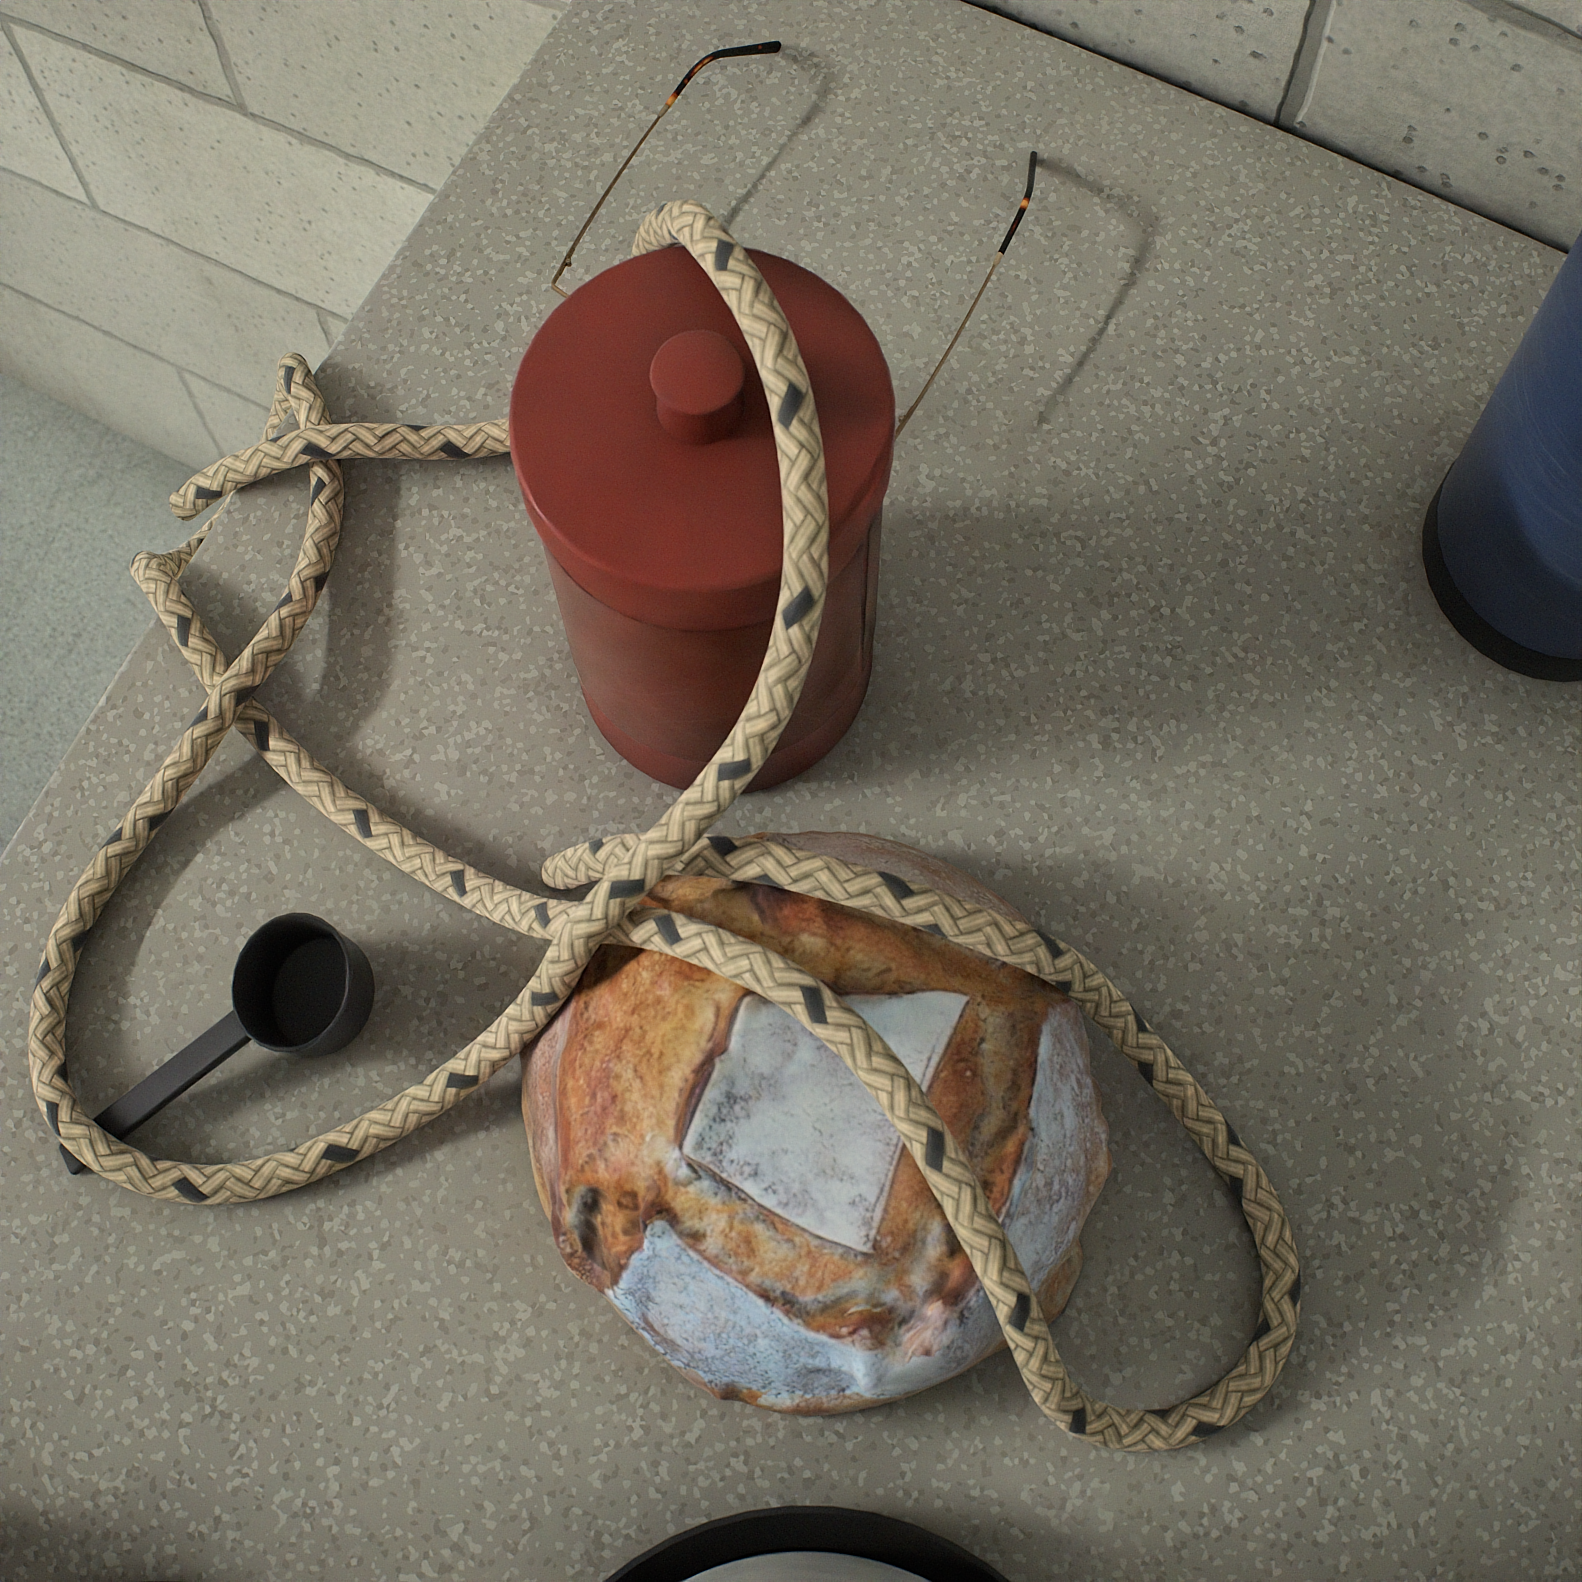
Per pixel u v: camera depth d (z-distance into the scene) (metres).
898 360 0.691
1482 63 0.664
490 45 0.955
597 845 0.565
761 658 0.540
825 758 0.635
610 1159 0.530
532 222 0.717
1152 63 0.747
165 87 1.152
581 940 0.534
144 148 1.236
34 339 1.653
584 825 0.628
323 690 0.648
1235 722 0.637
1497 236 0.708
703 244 0.510
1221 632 0.649
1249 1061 0.595
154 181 1.271
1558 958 0.605
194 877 0.624
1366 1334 0.564
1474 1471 0.548
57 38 1.163
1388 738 0.634
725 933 0.525
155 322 1.483
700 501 0.501
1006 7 0.760
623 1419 0.560
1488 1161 0.582
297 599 0.642
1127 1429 0.539
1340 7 0.676
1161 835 0.623
